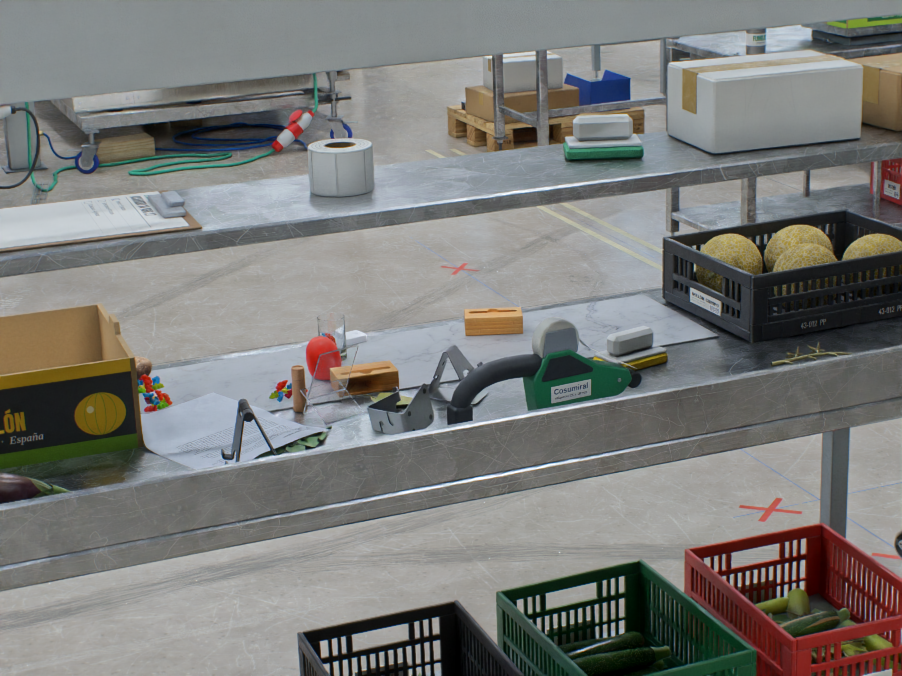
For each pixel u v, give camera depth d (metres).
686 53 6.587
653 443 2.589
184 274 6.710
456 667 3.234
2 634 3.964
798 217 3.322
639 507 4.506
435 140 8.886
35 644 3.913
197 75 2.208
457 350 2.794
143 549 2.331
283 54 2.242
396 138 8.965
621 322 3.130
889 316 3.099
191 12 2.184
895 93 2.649
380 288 6.443
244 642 3.888
